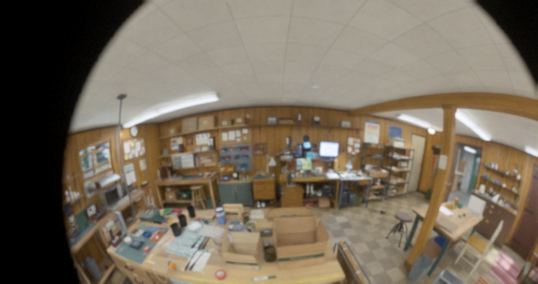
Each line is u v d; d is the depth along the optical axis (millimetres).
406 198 4186
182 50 468
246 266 746
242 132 3159
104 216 672
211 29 396
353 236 2527
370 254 2076
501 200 1474
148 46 225
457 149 2995
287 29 558
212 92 1560
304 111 3290
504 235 1221
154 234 807
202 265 716
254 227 1130
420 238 1561
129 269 472
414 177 4606
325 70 1204
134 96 652
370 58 840
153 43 234
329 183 3804
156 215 1010
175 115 2281
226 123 2827
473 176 4454
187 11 175
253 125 2991
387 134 3868
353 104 2657
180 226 980
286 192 3094
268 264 829
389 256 1993
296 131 3419
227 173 3407
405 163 3942
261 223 1253
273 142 3402
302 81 1558
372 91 1675
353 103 2570
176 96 1262
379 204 3776
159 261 611
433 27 267
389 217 3127
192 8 174
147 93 778
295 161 3463
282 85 1697
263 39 640
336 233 2617
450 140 1094
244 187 3214
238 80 1338
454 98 882
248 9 330
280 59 968
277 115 3207
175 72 701
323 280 741
